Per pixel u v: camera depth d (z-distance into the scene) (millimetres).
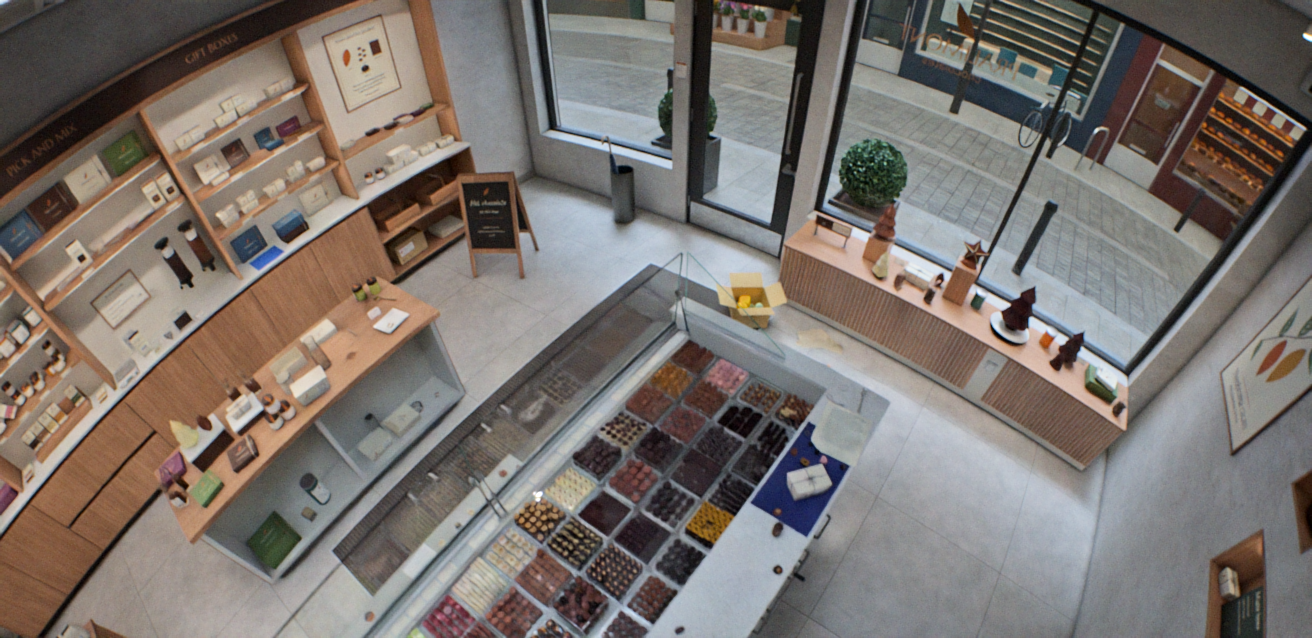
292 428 2223
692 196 4155
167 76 1657
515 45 3720
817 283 3510
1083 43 1713
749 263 4105
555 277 3990
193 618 2483
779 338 3638
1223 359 2000
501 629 1776
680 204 4264
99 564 2615
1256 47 1074
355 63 2748
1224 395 1889
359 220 3327
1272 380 1510
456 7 3052
